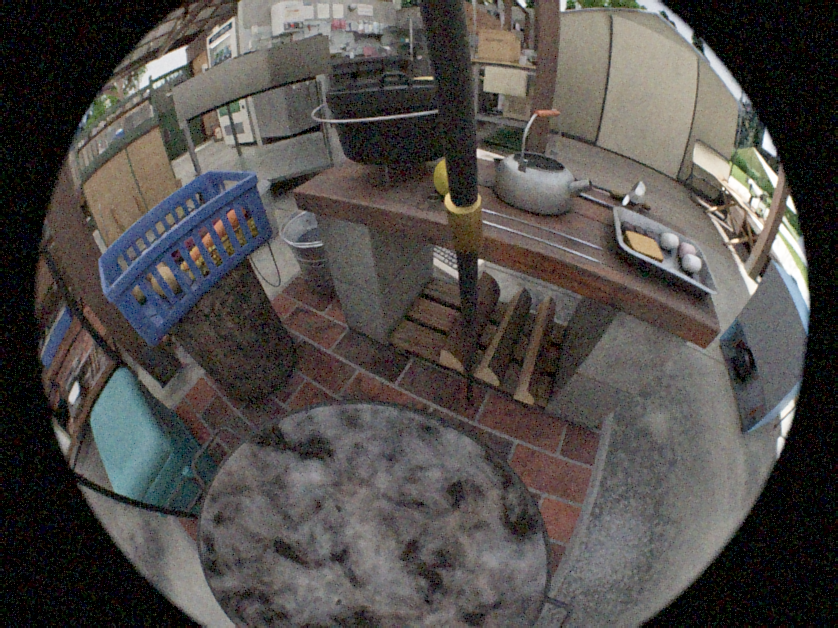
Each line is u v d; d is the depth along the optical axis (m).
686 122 1.606
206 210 0.373
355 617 0.229
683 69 1.155
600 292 0.356
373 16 2.810
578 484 0.531
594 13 1.322
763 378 0.425
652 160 2.186
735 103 0.862
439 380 0.746
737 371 0.621
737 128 40.270
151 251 0.300
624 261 0.358
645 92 1.706
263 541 0.284
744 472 0.362
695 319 0.284
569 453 0.589
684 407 0.623
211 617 0.207
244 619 0.140
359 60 2.570
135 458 0.287
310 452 0.377
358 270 0.635
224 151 2.885
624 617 0.216
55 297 0.703
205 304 0.440
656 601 0.202
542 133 1.482
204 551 0.201
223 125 2.645
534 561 0.233
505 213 0.434
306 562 0.293
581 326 0.607
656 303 0.312
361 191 0.495
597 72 1.880
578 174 1.789
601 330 0.439
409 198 0.468
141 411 0.361
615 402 0.510
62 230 0.227
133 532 0.301
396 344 0.785
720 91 0.949
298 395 0.712
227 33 1.530
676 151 1.921
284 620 0.182
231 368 0.574
